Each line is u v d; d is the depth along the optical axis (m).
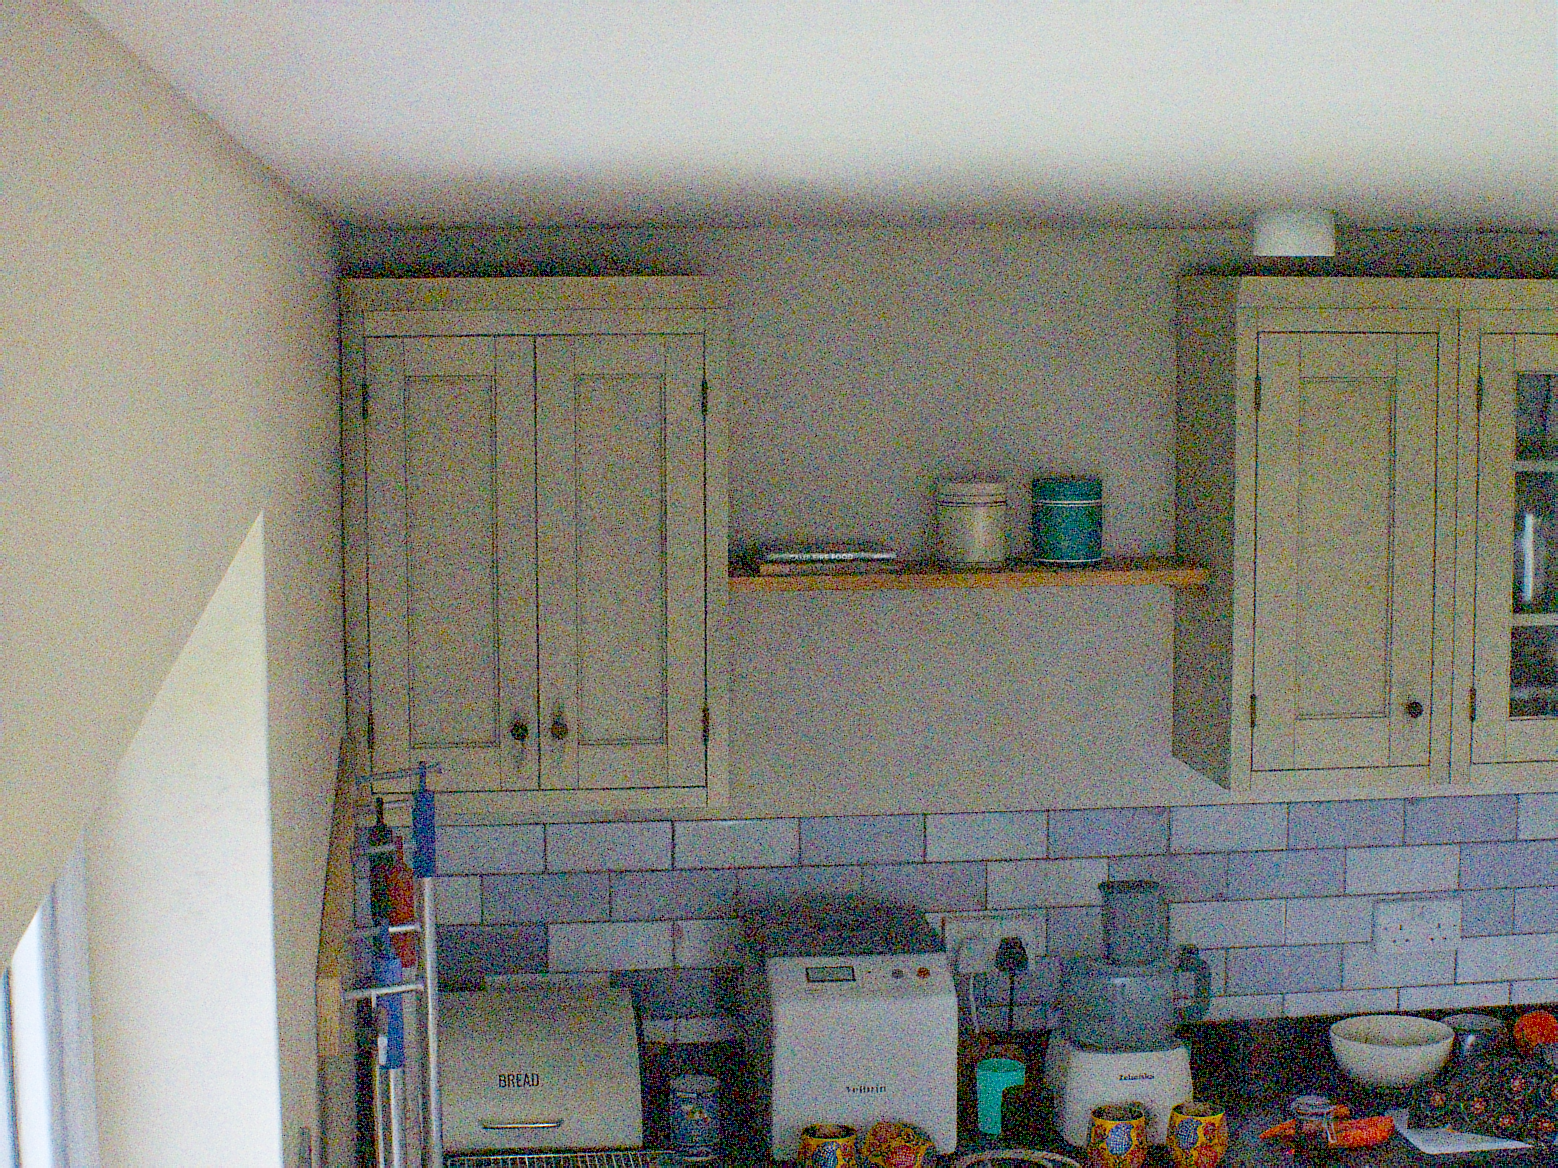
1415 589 4.280
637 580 4.145
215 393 1.268
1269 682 4.267
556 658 4.134
